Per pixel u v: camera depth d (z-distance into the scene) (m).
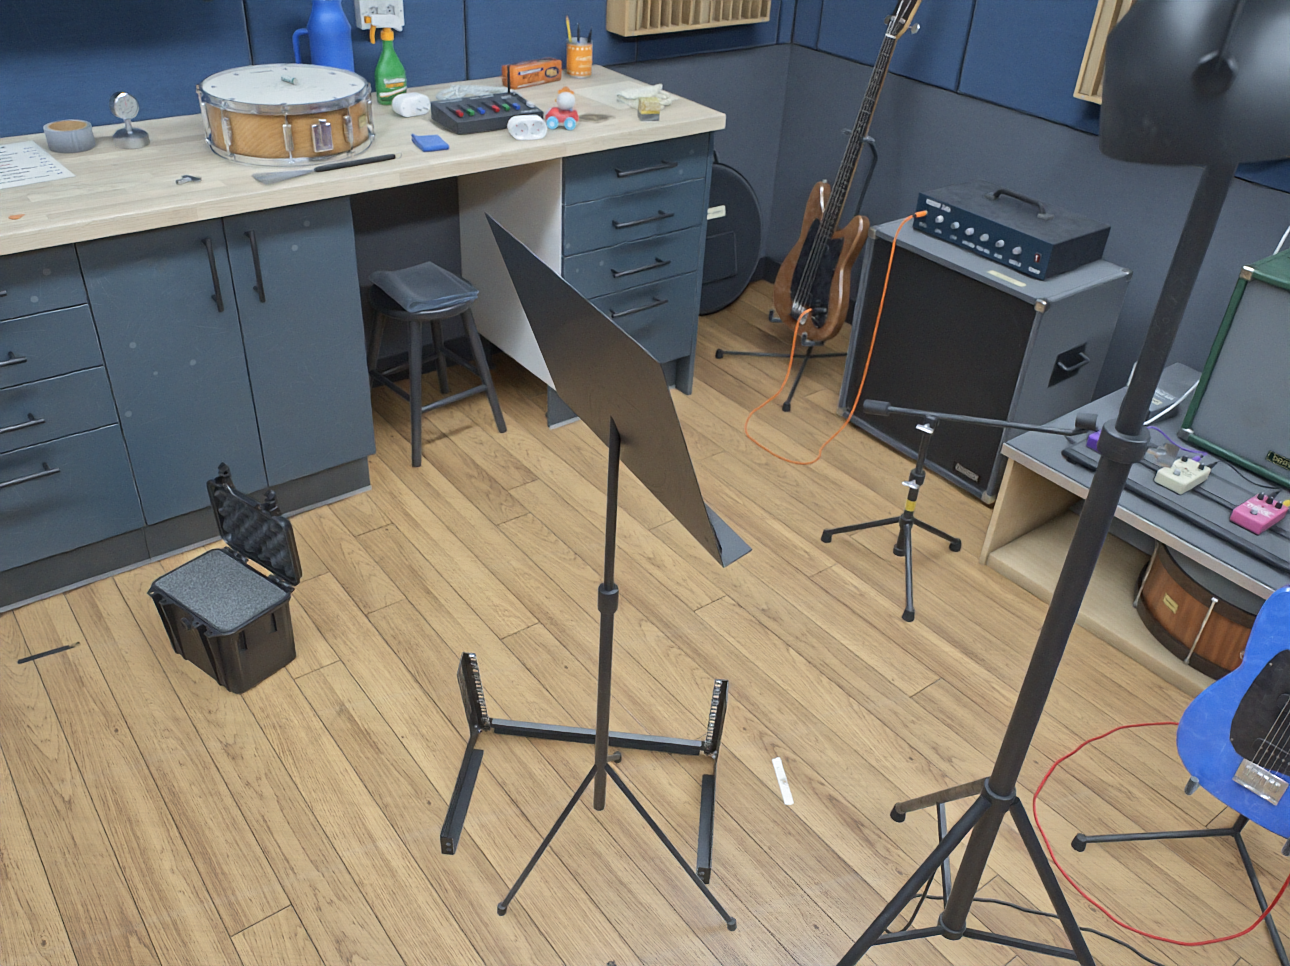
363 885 1.947
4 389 2.198
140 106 2.637
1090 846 2.104
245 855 1.985
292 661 2.407
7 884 1.910
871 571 2.790
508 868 1.993
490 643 2.490
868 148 3.702
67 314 2.204
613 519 1.538
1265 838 2.144
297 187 2.332
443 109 2.718
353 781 2.140
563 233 2.890
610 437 1.464
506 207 3.086
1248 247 2.803
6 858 1.953
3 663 2.354
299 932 1.864
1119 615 2.633
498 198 3.107
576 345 1.405
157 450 2.466
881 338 3.185
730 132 3.858
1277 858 2.105
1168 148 0.754
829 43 3.697
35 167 2.335
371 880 1.956
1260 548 2.272
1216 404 2.574
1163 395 2.770
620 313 3.091
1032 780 2.236
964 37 3.276
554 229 2.917
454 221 3.334
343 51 2.712
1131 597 2.694
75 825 2.019
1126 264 3.085
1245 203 2.775
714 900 1.894
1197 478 2.431
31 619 2.474
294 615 2.533
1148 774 2.266
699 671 2.450
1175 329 1.132
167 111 2.680
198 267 2.323
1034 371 2.828
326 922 1.882
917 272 3.022
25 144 2.455
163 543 2.662
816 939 1.906
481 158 2.576
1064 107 3.089
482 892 1.948
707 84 3.690
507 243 1.441
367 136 2.567
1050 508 2.922
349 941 1.855
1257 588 2.224
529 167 2.921
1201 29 0.716
